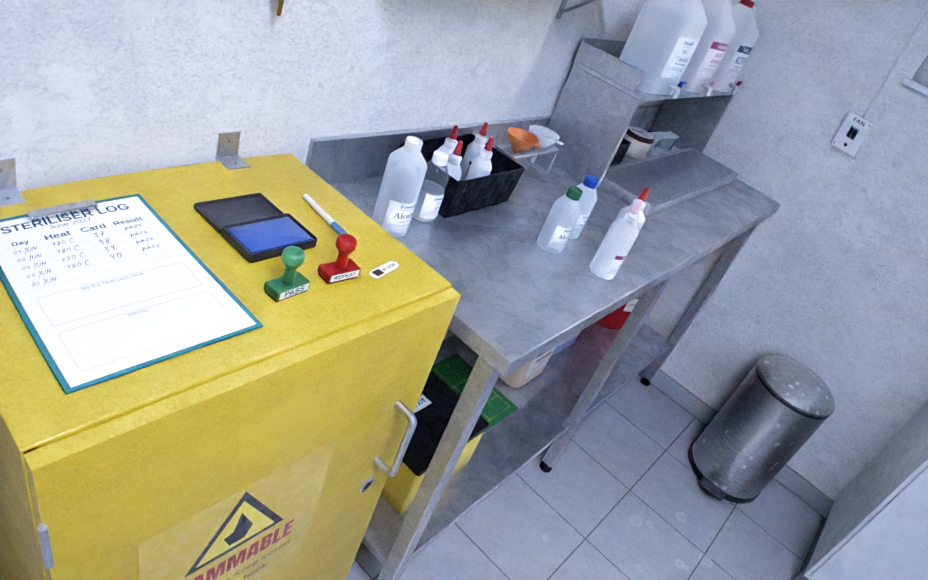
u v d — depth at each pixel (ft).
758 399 6.720
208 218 2.857
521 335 3.408
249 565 3.141
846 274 6.761
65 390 1.908
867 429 6.969
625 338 5.670
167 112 3.001
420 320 2.923
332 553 3.955
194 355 2.222
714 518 6.935
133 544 2.274
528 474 6.598
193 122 3.142
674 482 7.205
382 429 3.362
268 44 3.193
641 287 4.335
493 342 3.277
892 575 5.521
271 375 2.300
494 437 5.846
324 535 3.664
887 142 6.169
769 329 7.461
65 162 2.750
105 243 2.516
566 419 6.337
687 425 8.137
